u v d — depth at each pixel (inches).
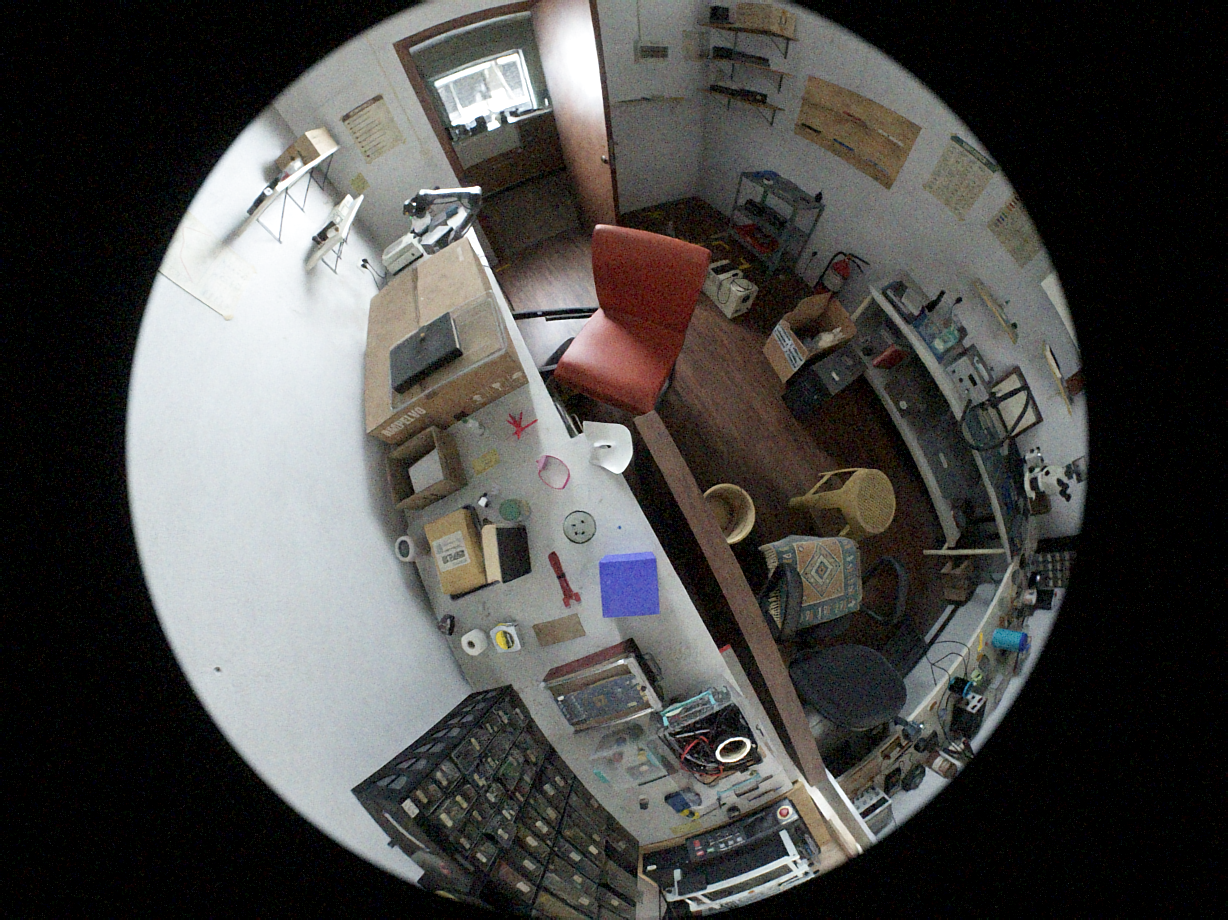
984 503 34.58
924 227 27.67
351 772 7.03
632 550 30.49
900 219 32.26
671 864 11.15
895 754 13.57
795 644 47.17
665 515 46.19
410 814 5.66
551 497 33.07
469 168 87.40
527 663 27.54
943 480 40.15
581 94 33.17
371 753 10.02
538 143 89.60
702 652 26.21
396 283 37.77
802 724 19.50
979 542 36.66
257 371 16.29
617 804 19.53
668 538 57.94
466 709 22.87
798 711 20.30
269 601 10.83
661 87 44.38
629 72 38.09
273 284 18.78
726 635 38.35
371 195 43.18
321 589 16.88
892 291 35.27
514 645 26.74
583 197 70.01
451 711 21.42
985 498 34.95
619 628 28.08
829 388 46.74
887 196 31.28
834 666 24.75
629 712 22.09
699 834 15.53
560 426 36.30
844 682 21.14
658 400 65.87
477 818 8.75
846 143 29.62
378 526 29.46
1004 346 21.27
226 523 9.50
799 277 74.89
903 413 47.99
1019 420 14.78
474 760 14.16
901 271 40.72
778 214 59.51
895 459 55.33
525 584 30.43
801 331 64.35
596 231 39.11
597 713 21.53
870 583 47.93
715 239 82.43
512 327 42.02
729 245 81.07
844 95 18.90
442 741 14.71
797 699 20.91
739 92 35.09
